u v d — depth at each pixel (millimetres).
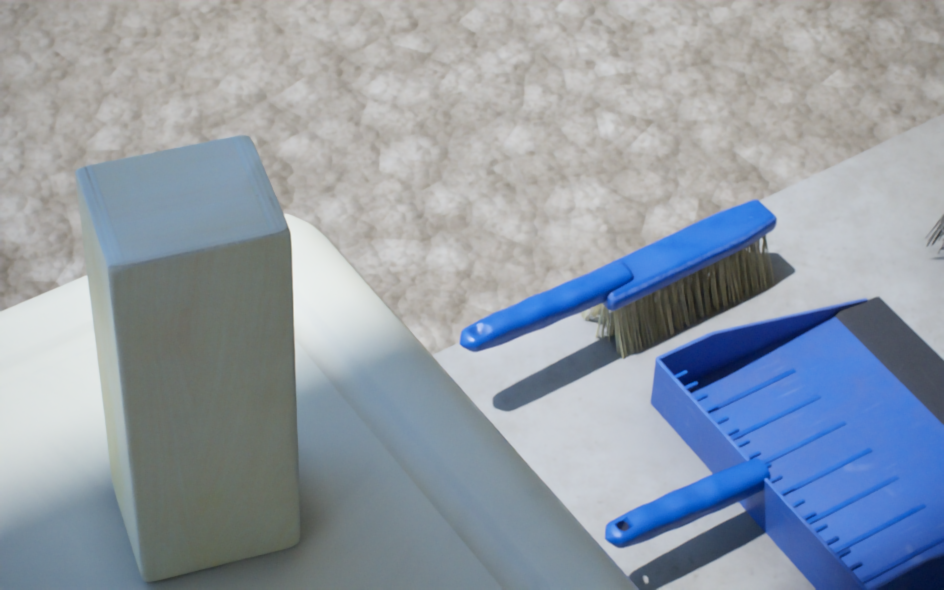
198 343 964
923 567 1511
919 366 1693
